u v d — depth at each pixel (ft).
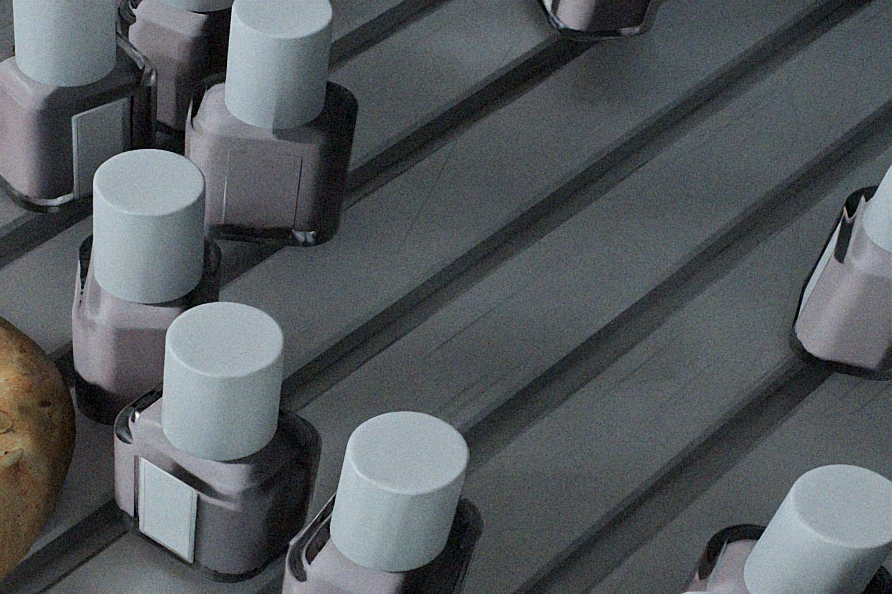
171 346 1.179
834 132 1.722
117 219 1.257
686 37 1.785
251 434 1.234
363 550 1.193
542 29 1.773
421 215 1.608
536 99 1.712
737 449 1.530
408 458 1.142
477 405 1.485
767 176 1.678
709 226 1.632
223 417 1.206
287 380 1.496
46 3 1.384
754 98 1.741
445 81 1.715
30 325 1.493
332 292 1.544
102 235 1.284
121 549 1.371
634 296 1.575
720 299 1.580
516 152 1.667
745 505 1.449
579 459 1.461
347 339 1.530
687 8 1.812
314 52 1.392
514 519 1.420
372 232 1.590
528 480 1.444
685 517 1.436
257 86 1.413
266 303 1.530
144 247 1.275
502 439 1.513
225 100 1.460
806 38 1.858
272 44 1.373
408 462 1.140
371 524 1.164
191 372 1.171
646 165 1.672
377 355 1.507
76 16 1.397
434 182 1.634
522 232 1.658
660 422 1.492
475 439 1.511
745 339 1.555
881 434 1.505
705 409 1.504
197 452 1.245
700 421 1.496
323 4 1.394
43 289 1.517
